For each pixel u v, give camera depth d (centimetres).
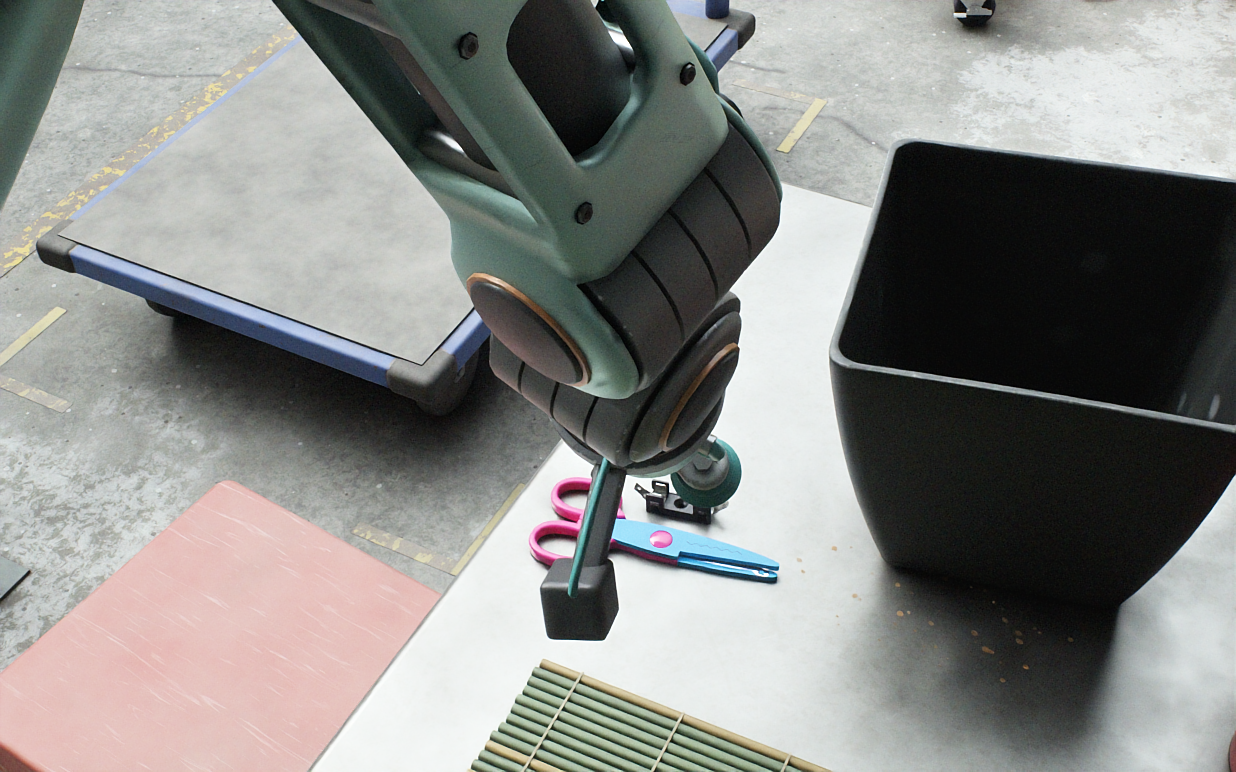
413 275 186.9
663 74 38.3
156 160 206.9
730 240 42.9
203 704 111.5
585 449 57.2
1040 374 86.8
